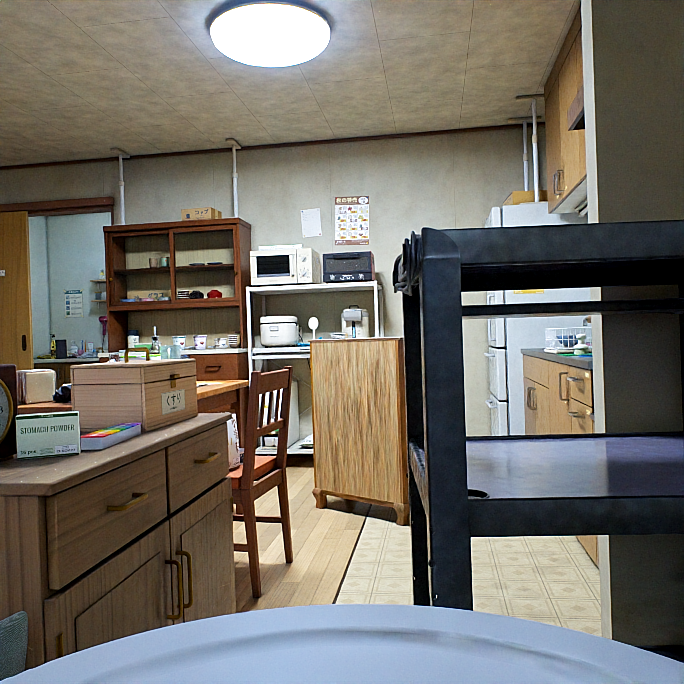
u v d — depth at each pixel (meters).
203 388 2.883
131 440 1.271
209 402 2.914
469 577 0.887
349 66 3.515
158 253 5.024
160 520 1.258
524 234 0.885
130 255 5.060
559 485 0.991
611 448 1.285
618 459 1.174
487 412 4.661
